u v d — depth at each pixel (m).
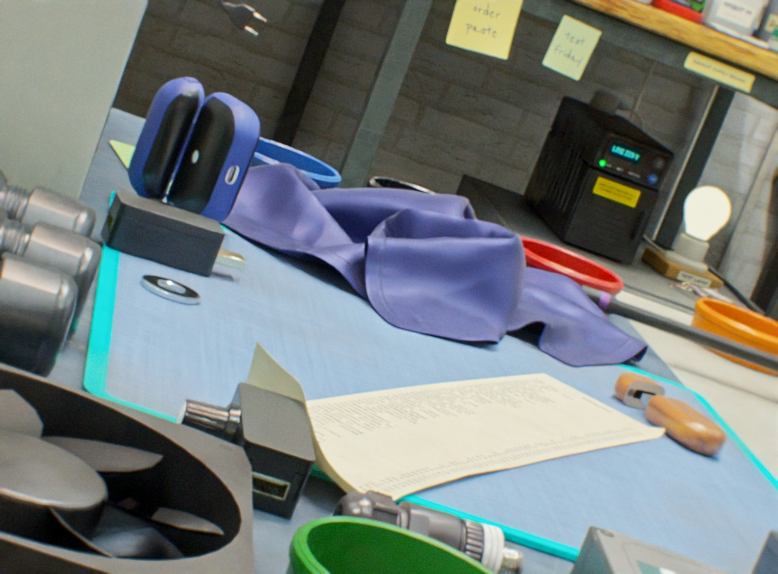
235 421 0.578
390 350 0.812
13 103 0.747
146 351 0.676
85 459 0.517
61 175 0.756
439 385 0.783
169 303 0.751
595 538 0.583
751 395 1.043
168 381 0.651
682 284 2.541
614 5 2.301
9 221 0.649
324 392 0.711
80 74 0.747
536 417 0.792
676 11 2.322
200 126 0.898
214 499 0.506
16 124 0.749
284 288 0.850
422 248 0.906
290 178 0.986
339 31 3.175
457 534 0.561
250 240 0.921
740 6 2.445
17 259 0.594
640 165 2.541
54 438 0.529
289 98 3.137
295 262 0.911
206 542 0.504
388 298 0.885
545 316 0.955
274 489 0.573
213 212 0.892
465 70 3.211
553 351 0.930
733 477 0.823
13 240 0.641
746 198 3.311
